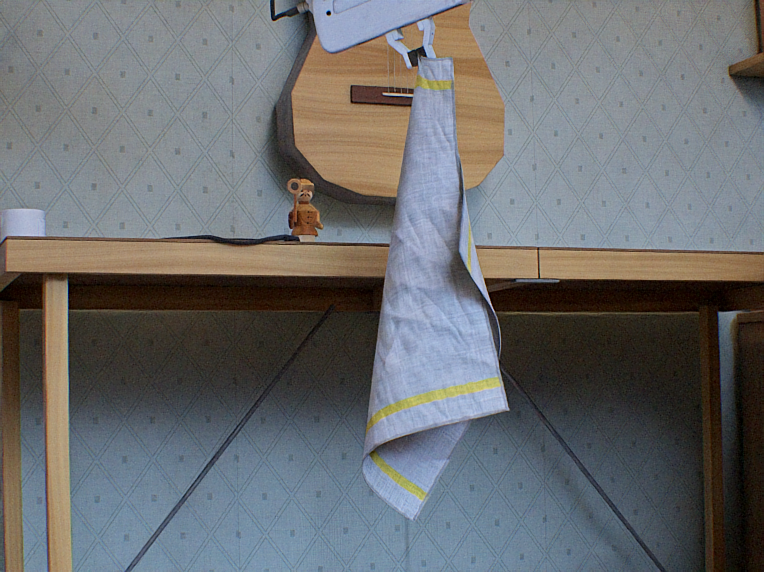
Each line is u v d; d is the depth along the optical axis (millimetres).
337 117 2271
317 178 2273
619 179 2581
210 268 1687
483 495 2429
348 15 1648
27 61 2231
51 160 2230
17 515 2072
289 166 2324
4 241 1630
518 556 2440
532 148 2526
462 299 1584
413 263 1595
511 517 2443
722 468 2497
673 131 2632
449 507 2405
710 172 2652
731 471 2605
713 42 2685
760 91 2712
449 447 1664
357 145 2278
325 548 2323
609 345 2541
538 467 2469
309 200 2172
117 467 2219
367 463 1614
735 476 2607
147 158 2285
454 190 1599
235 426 2292
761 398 2544
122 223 2261
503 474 2445
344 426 2356
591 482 2389
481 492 2428
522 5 2548
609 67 2598
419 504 1652
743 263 1946
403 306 1589
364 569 2343
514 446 2458
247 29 2365
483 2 2522
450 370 1568
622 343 2550
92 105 2262
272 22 2381
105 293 2181
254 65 2363
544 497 2468
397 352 1578
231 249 1698
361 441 2363
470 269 1548
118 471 2219
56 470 1622
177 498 2247
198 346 2284
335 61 2280
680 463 2569
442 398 1559
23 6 2237
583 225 2546
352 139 2276
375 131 2291
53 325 1638
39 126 2229
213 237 1689
